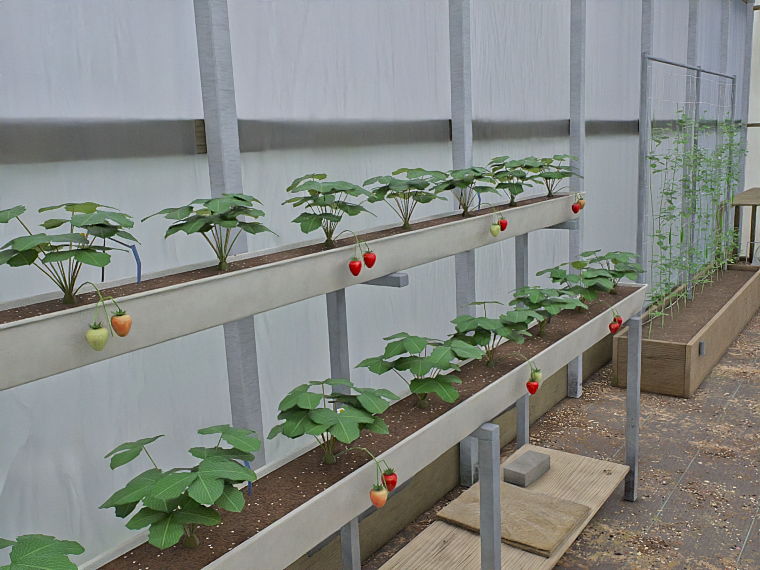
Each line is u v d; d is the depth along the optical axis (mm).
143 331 1218
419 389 1545
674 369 3880
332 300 1940
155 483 1055
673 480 2974
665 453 3226
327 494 1237
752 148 7602
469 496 2568
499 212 2244
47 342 1076
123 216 1153
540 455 2794
